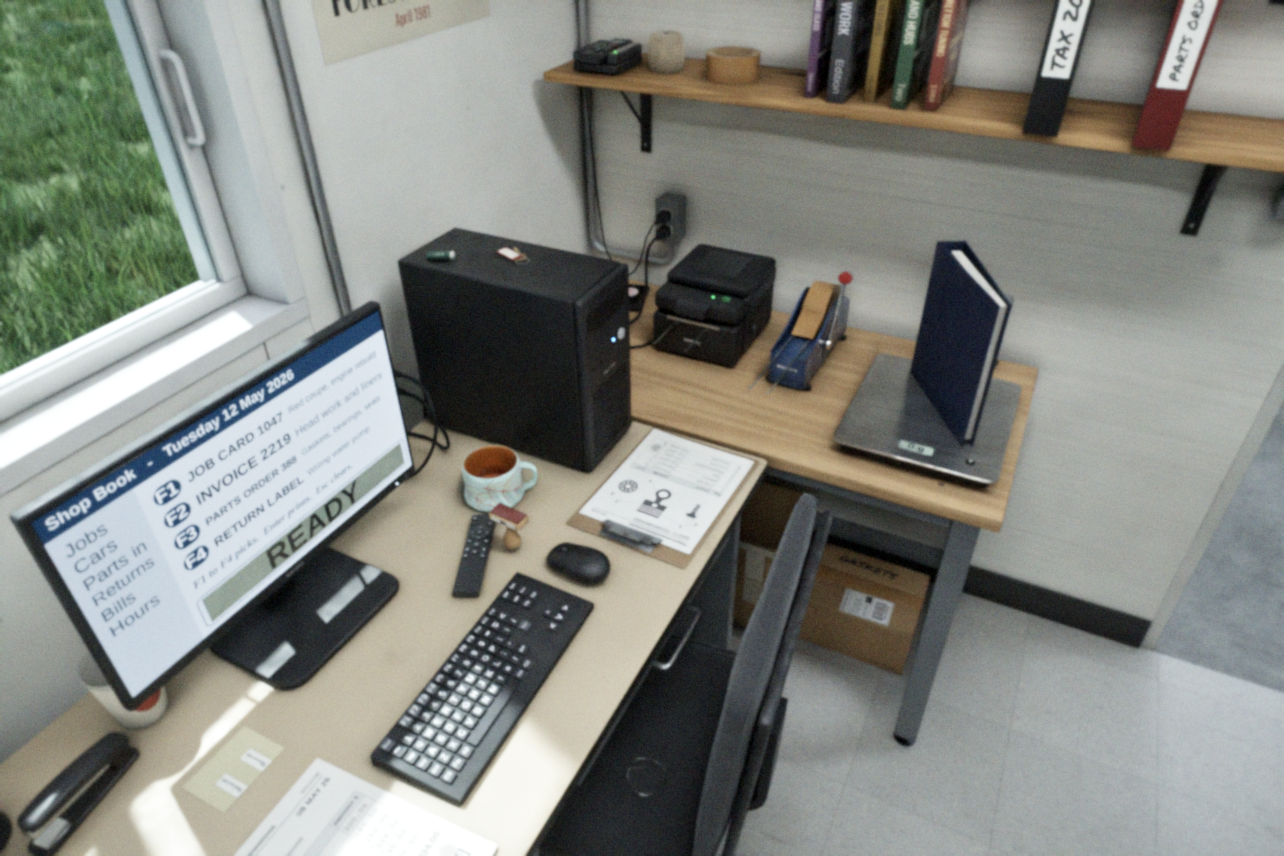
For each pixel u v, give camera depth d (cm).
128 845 100.7
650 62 175.7
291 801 104.9
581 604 129.3
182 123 124.1
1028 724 196.7
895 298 195.0
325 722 114.2
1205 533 190.8
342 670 121.2
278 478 115.7
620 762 138.8
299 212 136.3
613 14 190.0
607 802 133.1
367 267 153.4
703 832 113.5
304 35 128.5
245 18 119.0
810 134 184.0
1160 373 176.8
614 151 208.4
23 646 113.7
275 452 114.0
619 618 128.5
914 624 202.5
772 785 185.0
